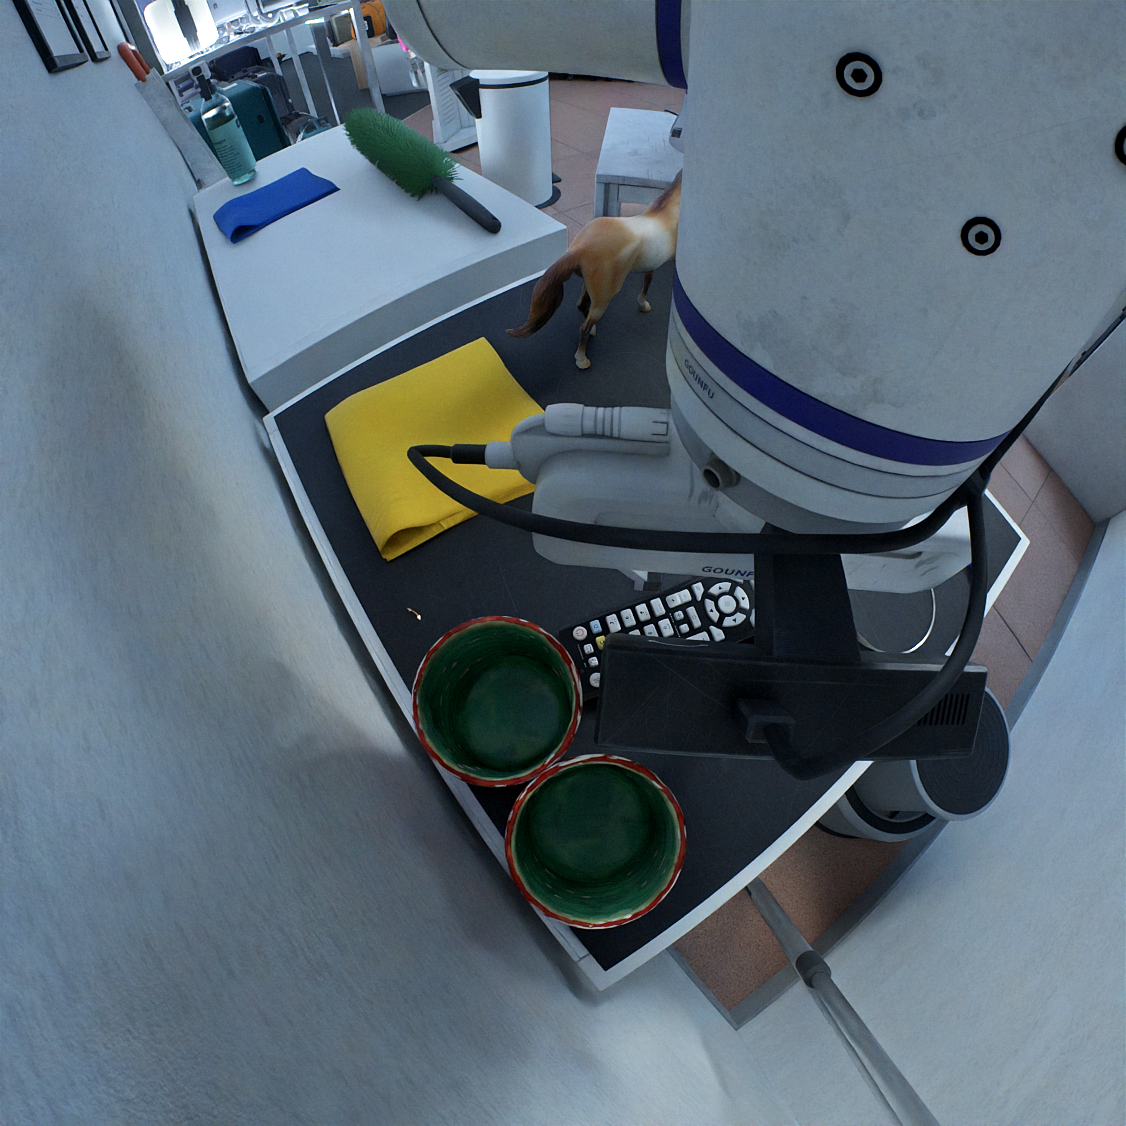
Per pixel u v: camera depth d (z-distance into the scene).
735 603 0.314
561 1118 0.117
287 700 0.194
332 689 0.258
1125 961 0.258
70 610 0.089
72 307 0.140
